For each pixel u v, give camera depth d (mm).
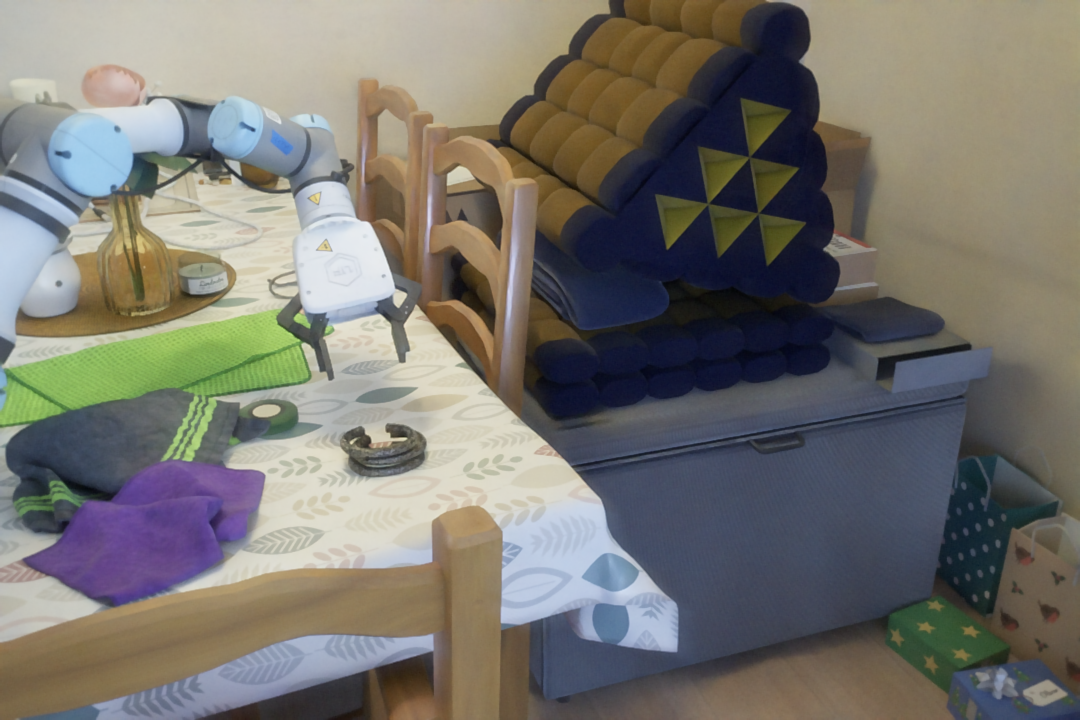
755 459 1721
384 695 963
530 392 1720
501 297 1302
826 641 1992
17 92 1906
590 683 1797
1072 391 2005
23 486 998
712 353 1685
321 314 1117
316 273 1119
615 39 1829
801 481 1775
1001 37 2046
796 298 1713
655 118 1563
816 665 1930
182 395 1120
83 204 959
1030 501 2069
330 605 538
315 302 1106
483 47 2371
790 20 1502
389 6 2264
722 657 1951
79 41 2083
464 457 1084
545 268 1763
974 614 2066
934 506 1910
